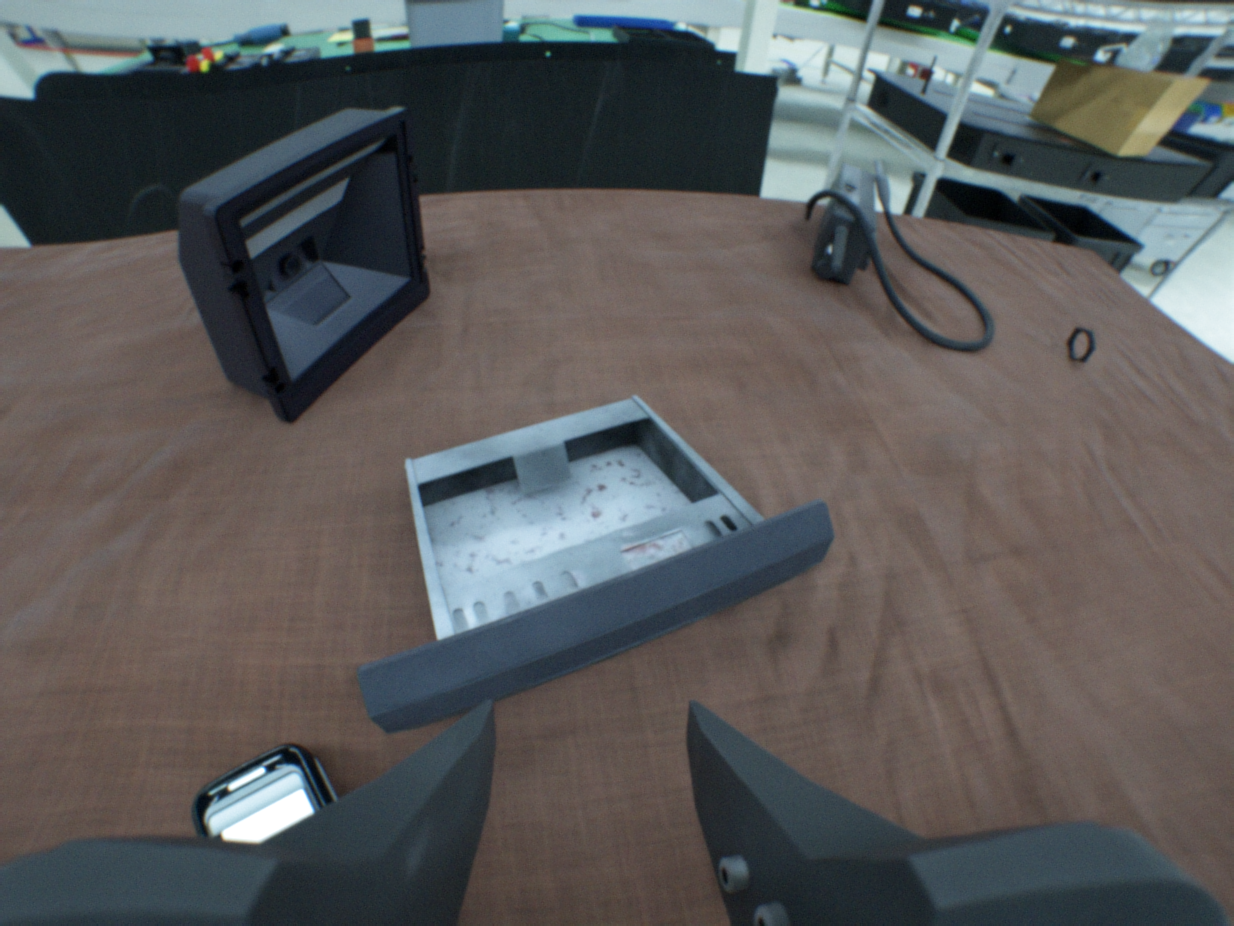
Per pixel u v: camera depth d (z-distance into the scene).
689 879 0.170
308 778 0.159
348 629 0.217
